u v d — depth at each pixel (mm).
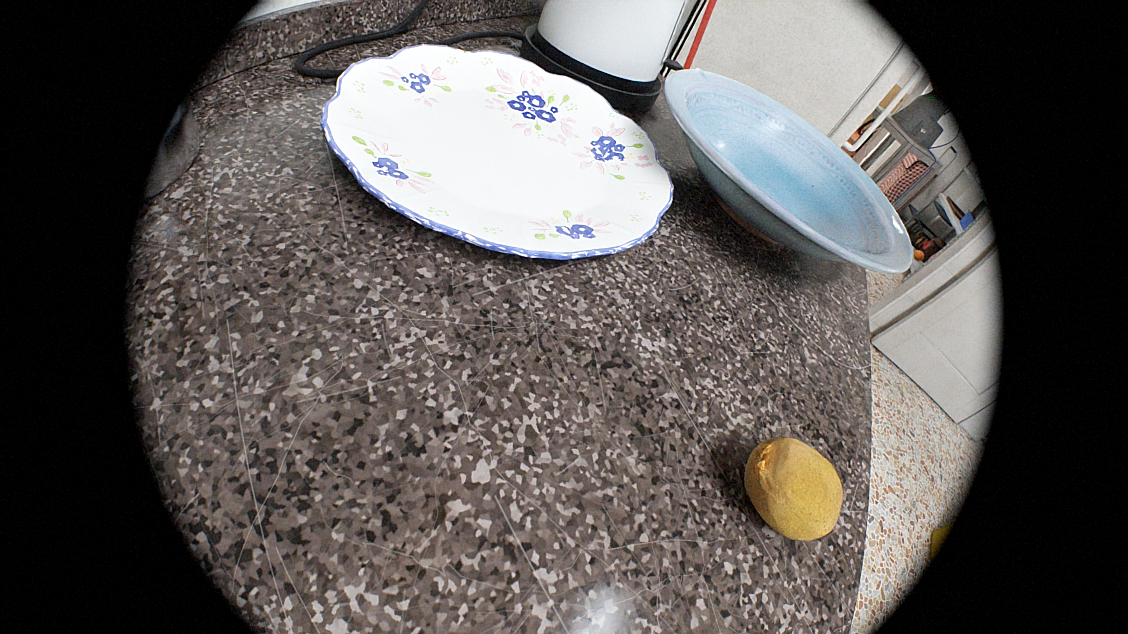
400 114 276
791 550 191
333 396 162
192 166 199
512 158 291
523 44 419
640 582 160
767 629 163
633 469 190
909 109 1653
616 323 240
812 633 167
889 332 1937
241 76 258
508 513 160
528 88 355
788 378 266
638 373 224
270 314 171
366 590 127
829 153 423
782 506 169
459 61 333
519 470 171
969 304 1611
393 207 200
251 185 207
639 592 158
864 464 245
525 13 518
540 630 138
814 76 1086
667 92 314
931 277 1760
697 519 185
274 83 265
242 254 182
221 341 156
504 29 463
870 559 1239
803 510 165
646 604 155
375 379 172
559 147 322
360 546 135
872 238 351
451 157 268
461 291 215
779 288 327
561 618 143
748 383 250
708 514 189
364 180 204
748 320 287
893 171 3225
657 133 422
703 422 220
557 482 174
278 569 120
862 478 237
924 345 1854
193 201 187
